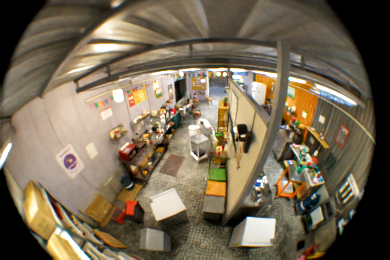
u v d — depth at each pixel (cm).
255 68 69.5
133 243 129.9
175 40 71.5
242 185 105.5
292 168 172.9
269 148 65.3
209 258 106.2
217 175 224.4
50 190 69.8
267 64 64.8
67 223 52.9
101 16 15.9
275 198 187.1
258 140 80.4
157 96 418.7
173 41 73.3
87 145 164.9
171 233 160.1
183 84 891.1
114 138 222.0
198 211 203.8
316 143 165.1
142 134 342.8
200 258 108.3
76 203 114.4
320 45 21.2
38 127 67.3
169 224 148.6
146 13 26.8
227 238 139.1
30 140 50.9
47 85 42.2
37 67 16.2
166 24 41.3
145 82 338.4
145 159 320.5
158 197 161.6
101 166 195.3
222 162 290.5
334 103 98.2
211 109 727.9
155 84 398.2
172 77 542.1
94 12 13.4
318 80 50.5
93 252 37.0
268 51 97.7
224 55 192.3
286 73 41.9
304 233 70.6
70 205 99.5
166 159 360.6
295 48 48.4
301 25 17.0
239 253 102.9
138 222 170.9
